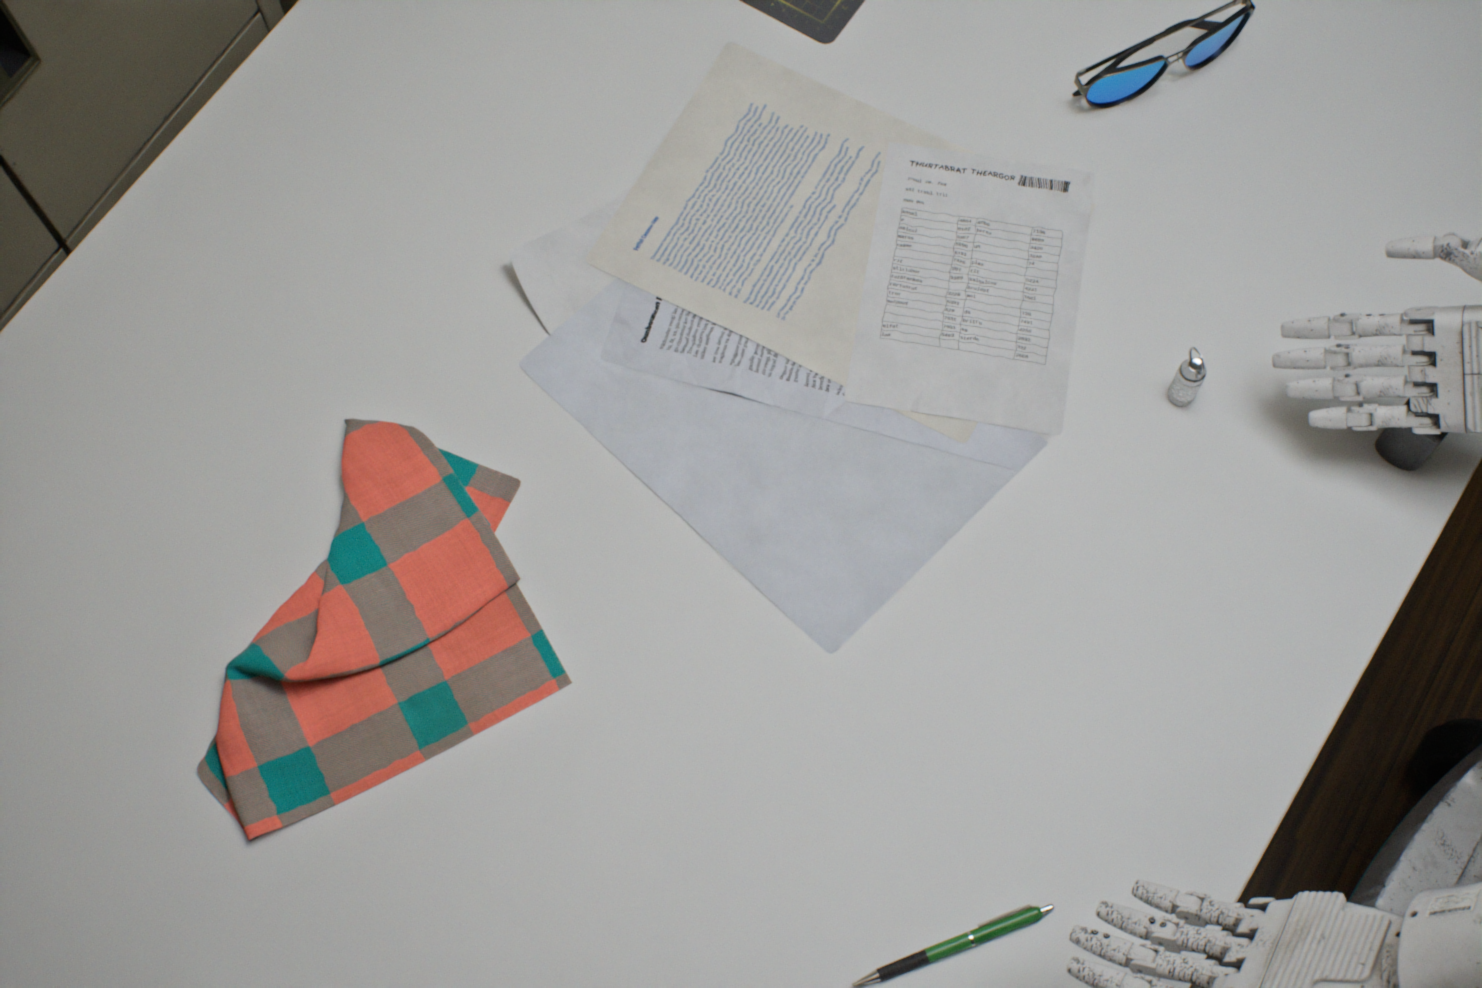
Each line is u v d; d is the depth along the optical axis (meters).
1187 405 1.218
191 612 1.171
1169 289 1.251
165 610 1.172
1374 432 1.210
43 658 1.161
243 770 1.118
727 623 1.165
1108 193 1.280
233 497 1.201
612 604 1.170
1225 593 1.169
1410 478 1.197
